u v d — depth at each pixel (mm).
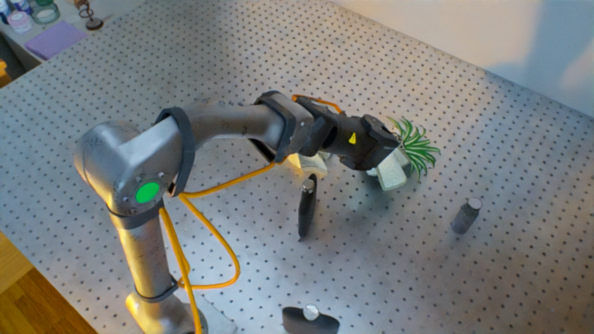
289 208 907
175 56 1198
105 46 1225
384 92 1110
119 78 1146
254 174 516
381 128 769
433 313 776
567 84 1041
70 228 881
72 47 1223
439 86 1122
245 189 936
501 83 1128
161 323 611
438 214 897
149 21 1293
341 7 1331
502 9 1021
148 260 492
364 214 898
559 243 857
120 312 780
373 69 1162
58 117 1064
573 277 815
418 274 820
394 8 1213
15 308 1613
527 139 1016
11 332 1561
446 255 843
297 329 704
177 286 576
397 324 765
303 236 851
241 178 501
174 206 911
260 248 854
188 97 1103
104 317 775
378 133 704
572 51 983
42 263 836
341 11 1318
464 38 1136
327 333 683
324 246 856
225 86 1126
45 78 1148
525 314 774
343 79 1139
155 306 579
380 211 902
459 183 943
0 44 1544
